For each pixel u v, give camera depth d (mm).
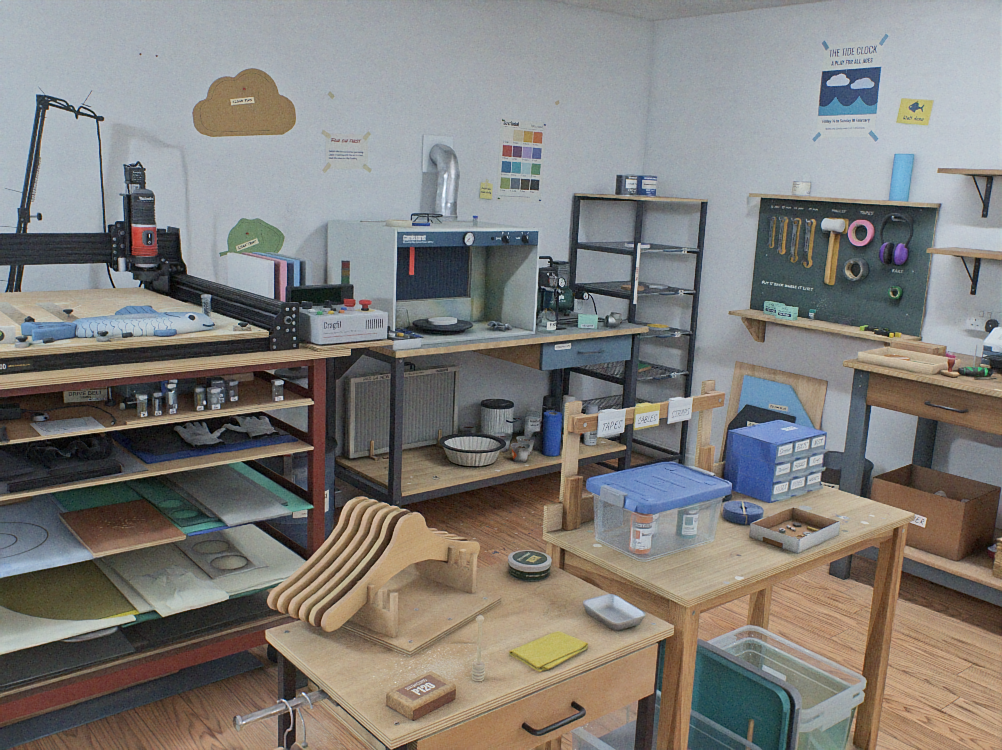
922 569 3652
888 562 2336
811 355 4654
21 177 3377
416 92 4335
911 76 4141
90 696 2796
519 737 1554
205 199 3811
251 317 2855
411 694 1452
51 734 2628
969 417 3434
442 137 4456
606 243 5103
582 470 5200
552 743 2183
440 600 1803
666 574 1900
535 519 4432
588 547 2020
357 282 3977
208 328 2640
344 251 4033
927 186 4134
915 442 4219
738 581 1888
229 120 3810
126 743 2605
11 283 3197
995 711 2970
